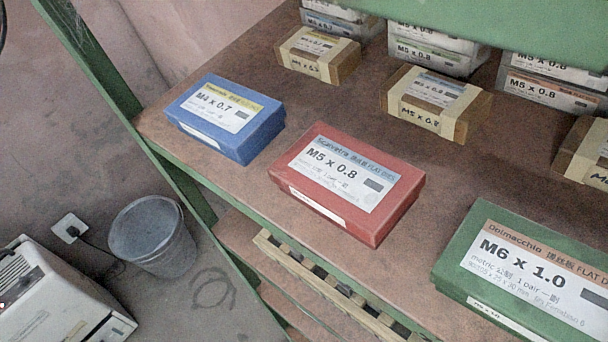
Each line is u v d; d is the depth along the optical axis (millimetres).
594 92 392
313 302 665
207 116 476
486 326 316
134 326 1507
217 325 1489
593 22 92
